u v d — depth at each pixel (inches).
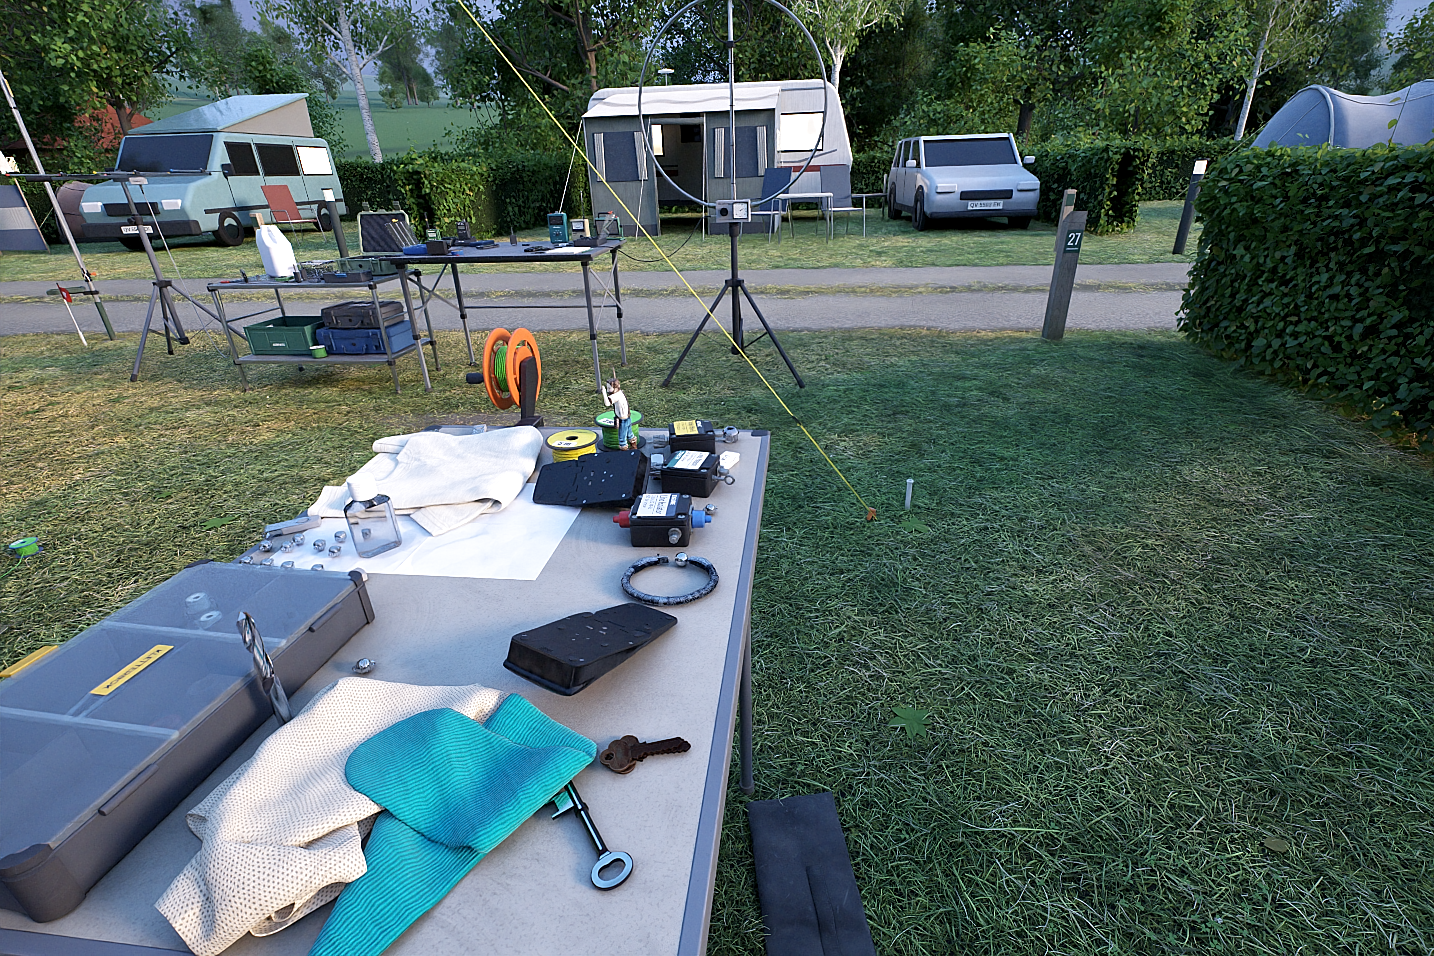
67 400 145.09
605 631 20.05
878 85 1129.03
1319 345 110.41
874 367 148.31
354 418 128.00
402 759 16.23
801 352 163.72
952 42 1021.91
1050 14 911.99
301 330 141.74
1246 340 130.03
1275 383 122.90
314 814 14.64
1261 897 39.72
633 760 16.87
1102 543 78.84
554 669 17.81
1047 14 967.02
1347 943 38.44
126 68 749.04
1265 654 60.63
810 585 71.81
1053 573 73.25
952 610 68.03
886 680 59.14
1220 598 67.91
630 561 25.79
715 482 31.43
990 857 43.84
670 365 153.10
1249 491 89.64
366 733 17.47
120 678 17.83
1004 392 127.91
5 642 67.90
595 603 23.35
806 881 42.04
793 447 108.71
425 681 20.01
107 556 82.84
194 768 16.53
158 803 15.67
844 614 67.73
